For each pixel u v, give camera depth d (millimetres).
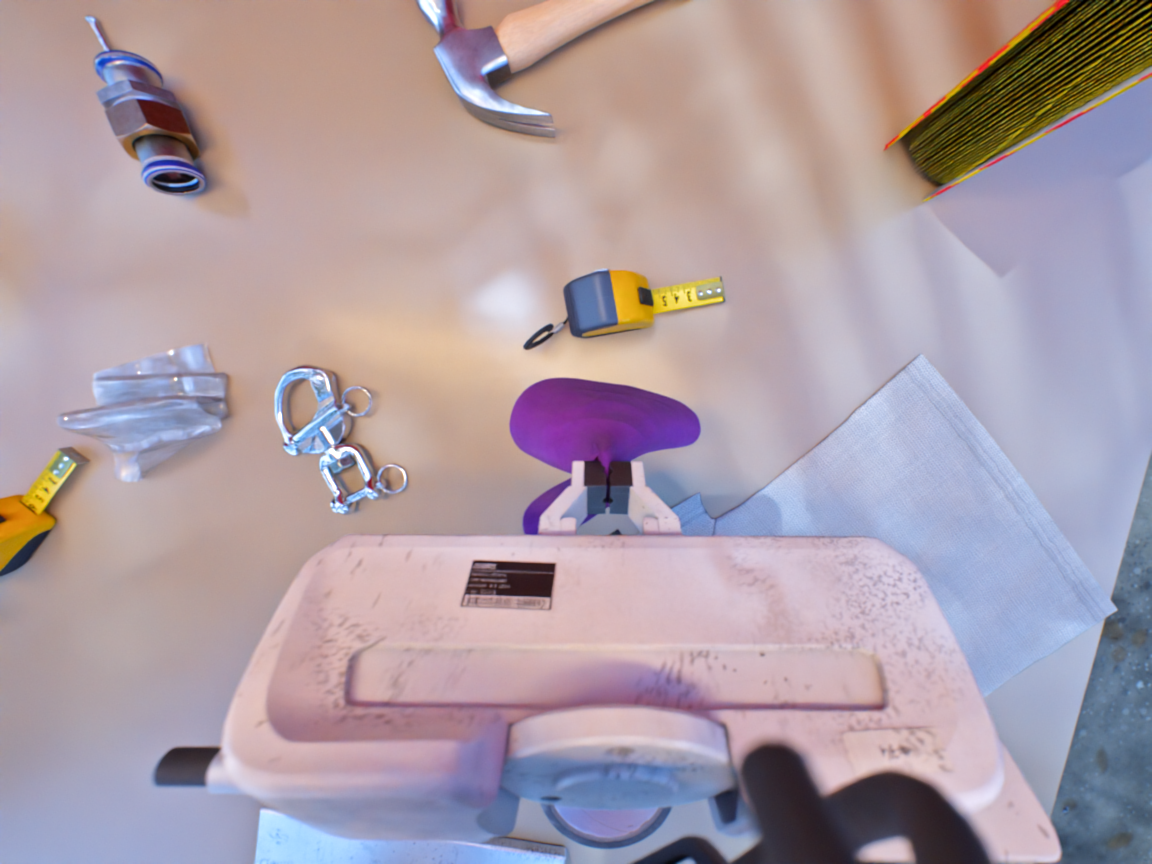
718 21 346
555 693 116
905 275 360
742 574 140
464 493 381
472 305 367
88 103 357
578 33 335
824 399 370
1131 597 1212
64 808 412
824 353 367
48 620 396
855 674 120
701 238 360
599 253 362
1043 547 376
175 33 352
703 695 116
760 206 357
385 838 120
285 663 115
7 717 405
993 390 368
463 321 368
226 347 373
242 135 358
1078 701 390
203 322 371
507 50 326
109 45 353
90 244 367
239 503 385
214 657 397
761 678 119
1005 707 391
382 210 361
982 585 379
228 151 359
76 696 402
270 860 401
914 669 118
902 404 367
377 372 373
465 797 95
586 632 126
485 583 137
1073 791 1264
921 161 337
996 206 355
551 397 245
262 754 97
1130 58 215
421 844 398
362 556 145
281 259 366
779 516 376
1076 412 368
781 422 372
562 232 361
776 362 368
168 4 350
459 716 109
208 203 363
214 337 372
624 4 329
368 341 371
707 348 368
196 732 404
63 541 390
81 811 412
